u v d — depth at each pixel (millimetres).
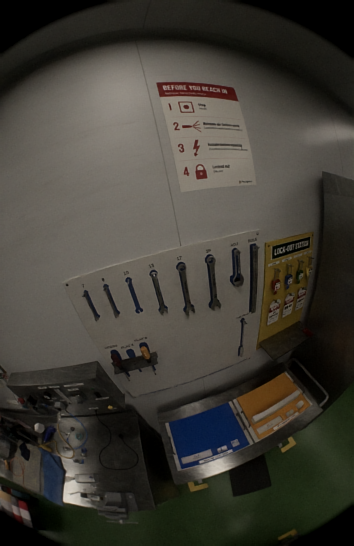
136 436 712
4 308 483
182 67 289
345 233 503
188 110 381
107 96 306
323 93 328
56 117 292
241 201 552
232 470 846
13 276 455
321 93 331
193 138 429
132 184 457
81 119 324
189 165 466
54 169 372
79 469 477
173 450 616
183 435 680
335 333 652
